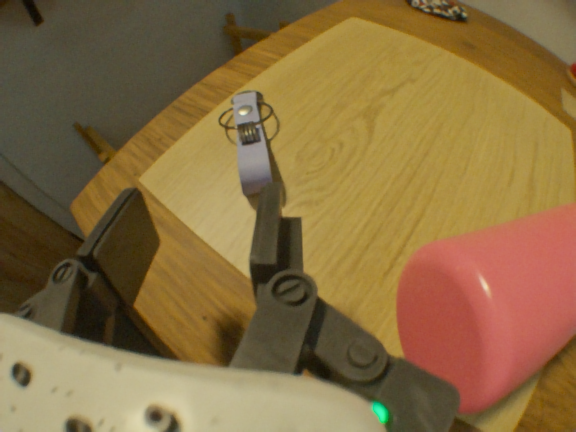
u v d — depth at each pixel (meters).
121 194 0.092
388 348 0.131
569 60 0.273
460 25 0.304
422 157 0.185
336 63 0.246
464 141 0.190
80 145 0.622
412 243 0.157
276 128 0.208
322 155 0.192
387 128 0.200
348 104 0.215
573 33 0.220
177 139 0.216
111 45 0.527
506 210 0.159
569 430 0.072
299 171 0.187
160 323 0.149
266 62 0.258
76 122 0.547
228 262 0.163
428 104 0.211
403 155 0.187
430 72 0.235
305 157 0.192
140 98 0.717
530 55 0.274
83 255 0.066
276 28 0.788
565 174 0.168
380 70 0.237
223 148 0.204
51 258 0.687
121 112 0.688
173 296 0.156
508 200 0.163
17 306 0.592
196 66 0.817
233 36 0.805
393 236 0.160
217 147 0.205
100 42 0.494
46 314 0.051
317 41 0.271
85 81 0.528
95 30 0.458
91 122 0.616
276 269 0.068
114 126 0.693
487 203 0.164
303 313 0.057
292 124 0.209
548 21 0.253
